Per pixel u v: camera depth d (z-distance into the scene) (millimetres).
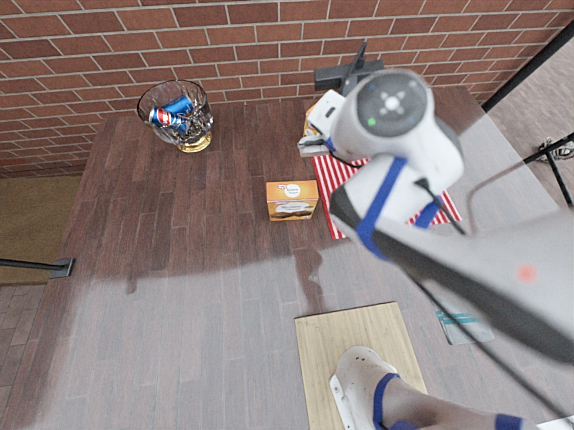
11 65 883
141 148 848
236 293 617
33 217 1041
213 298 610
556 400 515
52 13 750
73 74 951
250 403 509
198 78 1049
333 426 481
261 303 606
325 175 796
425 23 946
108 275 634
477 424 241
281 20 867
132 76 996
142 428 486
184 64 978
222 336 569
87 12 762
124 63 939
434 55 1095
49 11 744
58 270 621
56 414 494
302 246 680
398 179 229
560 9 957
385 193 215
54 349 551
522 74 1180
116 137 872
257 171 805
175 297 610
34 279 914
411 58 1095
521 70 1179
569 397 518
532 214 739
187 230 699
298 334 560
